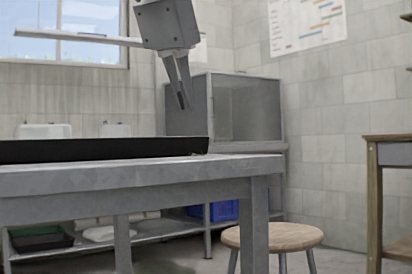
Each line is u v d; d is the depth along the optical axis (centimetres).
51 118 295.5
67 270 264.5
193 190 64.2
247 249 71.7
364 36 280.6
